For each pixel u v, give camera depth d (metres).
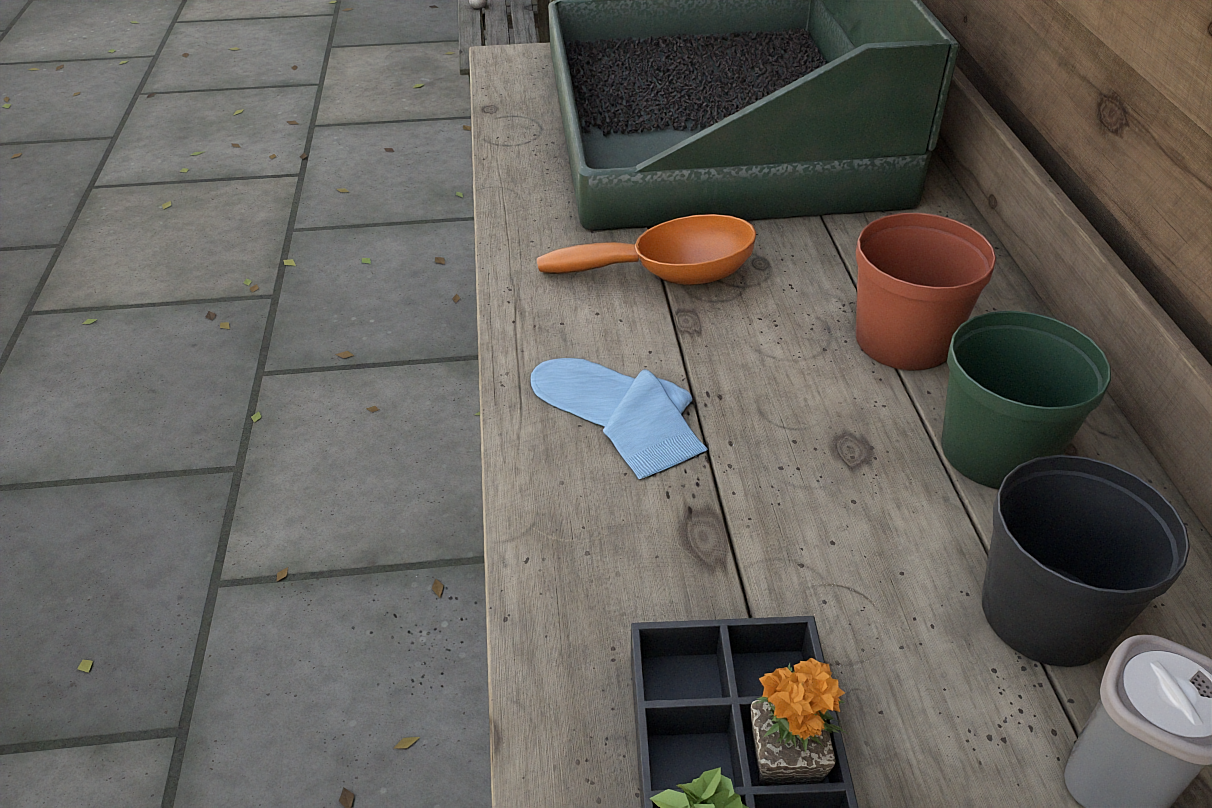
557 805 0.659
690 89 1.381
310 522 1.993
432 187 2.924
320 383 2.297
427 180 2.953
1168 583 0.657
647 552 0.813
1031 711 0.708
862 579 0.792
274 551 1.940
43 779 1.604
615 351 0.999
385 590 1.871
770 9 1.503
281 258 2.665
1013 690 0.720
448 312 2.489
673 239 1.096
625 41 1.491
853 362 0.985
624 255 1.064
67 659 1.766
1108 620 0.679
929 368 0.977
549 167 1.263
